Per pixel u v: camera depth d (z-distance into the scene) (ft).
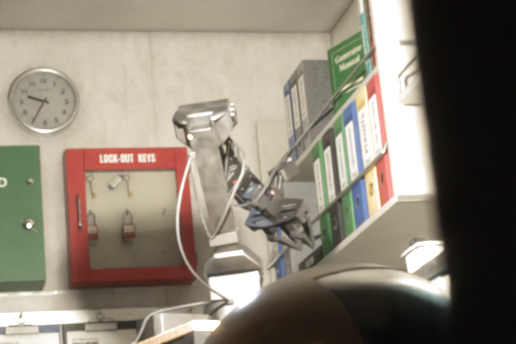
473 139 0.698
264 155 14.531
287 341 3.821
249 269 7.897
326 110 13.644
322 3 14.417
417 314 3.883
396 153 10.595
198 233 14.162
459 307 0.719
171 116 14.487
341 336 3.786
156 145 14.347
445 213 0.735
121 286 13.711
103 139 14.228
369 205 11.100
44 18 14.121
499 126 0.667
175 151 14.012
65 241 13.800
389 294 3.935
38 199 13.375
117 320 13.623
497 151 0.670
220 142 7.584
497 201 0.671
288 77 14.955
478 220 0.693
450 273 0.730
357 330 3.797
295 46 15.091
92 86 14.378
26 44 14.345
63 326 13.389
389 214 10.836
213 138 7.502
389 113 10.686
